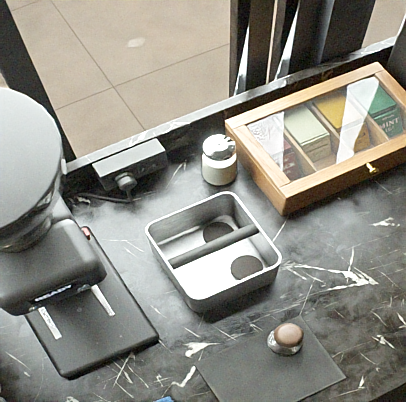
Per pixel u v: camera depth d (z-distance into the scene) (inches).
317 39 49.73
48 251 36.23
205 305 45.95
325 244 50.09
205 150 47.82
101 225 51.06
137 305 47.39
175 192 52.05
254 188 52.05
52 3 106.83
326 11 45.86
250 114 50.15
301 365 46.29
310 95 50.75
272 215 51.12
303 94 50.80
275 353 46.70
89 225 51.08
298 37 49.02
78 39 103.44
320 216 51.01
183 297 48.10
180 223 48.48
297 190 47.56
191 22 104.28
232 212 50.00
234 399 45.42
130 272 49.51
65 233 36.63
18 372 46.55
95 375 46.43
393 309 47.92
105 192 52.17
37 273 35.73
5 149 29.30
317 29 48.75
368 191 51.77
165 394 45.81
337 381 45.75
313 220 50.89
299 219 50.94
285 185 47.76
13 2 107.29
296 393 45.48
